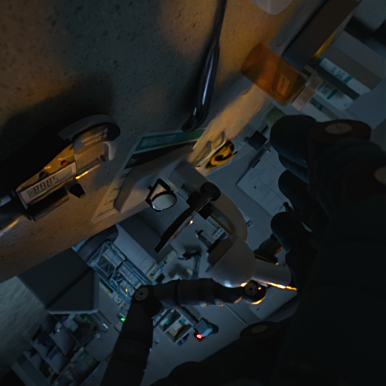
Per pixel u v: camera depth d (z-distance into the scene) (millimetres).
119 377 461
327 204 72
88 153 203
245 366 84
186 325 3938
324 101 2324
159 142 306
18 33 103
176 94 252
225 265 300
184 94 267
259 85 348
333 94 885
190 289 574
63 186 173
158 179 337
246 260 305
